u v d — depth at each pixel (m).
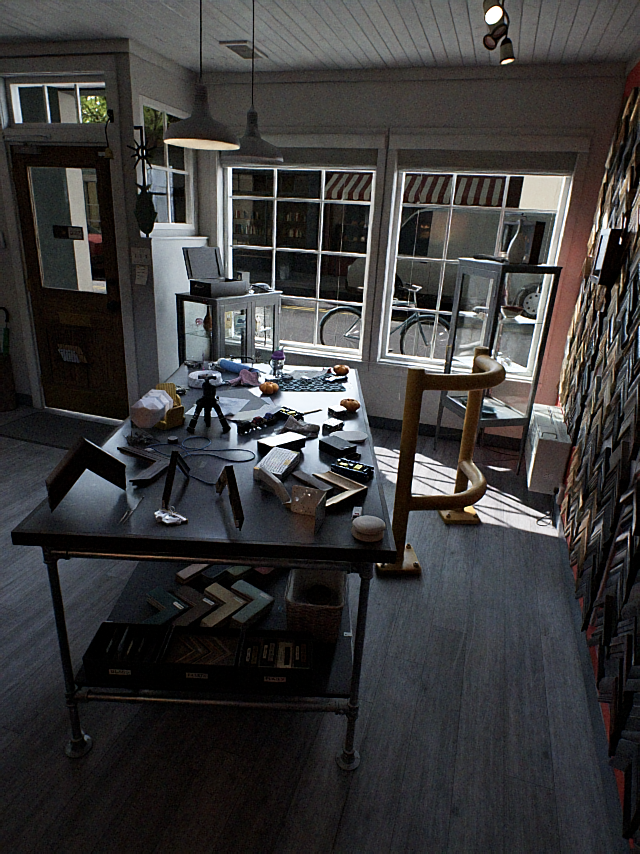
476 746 1.862
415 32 3.102
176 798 1.641
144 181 3.785
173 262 4.226
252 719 1.915
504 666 2.214
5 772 1.689
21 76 3.867
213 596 2.080
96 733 1.832
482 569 2.845
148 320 4.144
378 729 1.905
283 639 1.847
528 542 3.119
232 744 1.820
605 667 1.804
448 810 1.651
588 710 2.030
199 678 1.711
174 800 1.635
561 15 2.747
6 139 3.752
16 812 1.579
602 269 2.615
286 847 1.529
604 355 2.627
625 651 1.622
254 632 1.849
